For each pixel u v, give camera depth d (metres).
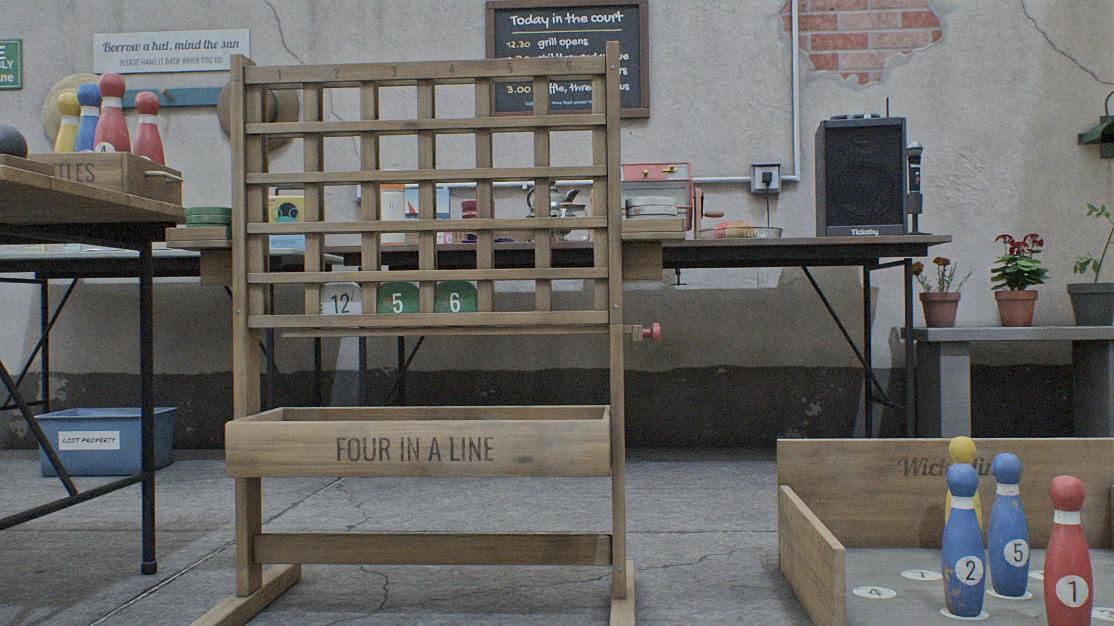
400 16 3.823
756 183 3.678
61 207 1.721
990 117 3.669
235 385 1.675
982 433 3.667
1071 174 3.648
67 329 3.910
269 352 3.212
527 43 3.776
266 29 3.859
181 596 1.822
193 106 3.878
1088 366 3.458
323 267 1.710
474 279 1.656
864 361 3.280
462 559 1.669
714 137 3.738
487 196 1.662
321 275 1.674
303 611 1.719
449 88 3.808
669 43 3.751
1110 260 3.638
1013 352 3.660
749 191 3.729
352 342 3.831
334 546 1.684
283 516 2.542
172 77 3.884
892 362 3.690
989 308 3.667
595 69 1.643
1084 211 3.645
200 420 3.872
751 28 3.730
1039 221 3.656
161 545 2.233
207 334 3.871
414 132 1.708
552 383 3.778
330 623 1.650
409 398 3.815
